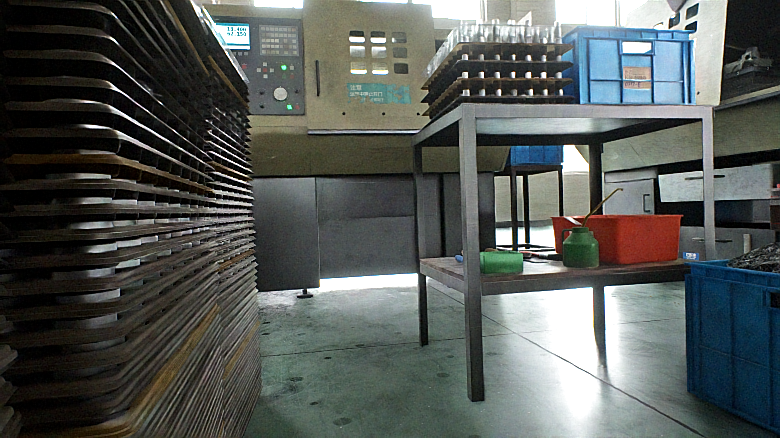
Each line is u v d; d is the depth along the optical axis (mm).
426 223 2589
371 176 2527
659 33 1212
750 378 927
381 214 2537
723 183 2187
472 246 1073
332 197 2485
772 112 1819
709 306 1013
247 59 2203
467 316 1085
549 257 1365
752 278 914
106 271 333
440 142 1546
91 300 324
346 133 2238
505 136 1560
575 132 1545
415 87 2325
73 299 320
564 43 1228
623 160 2756
